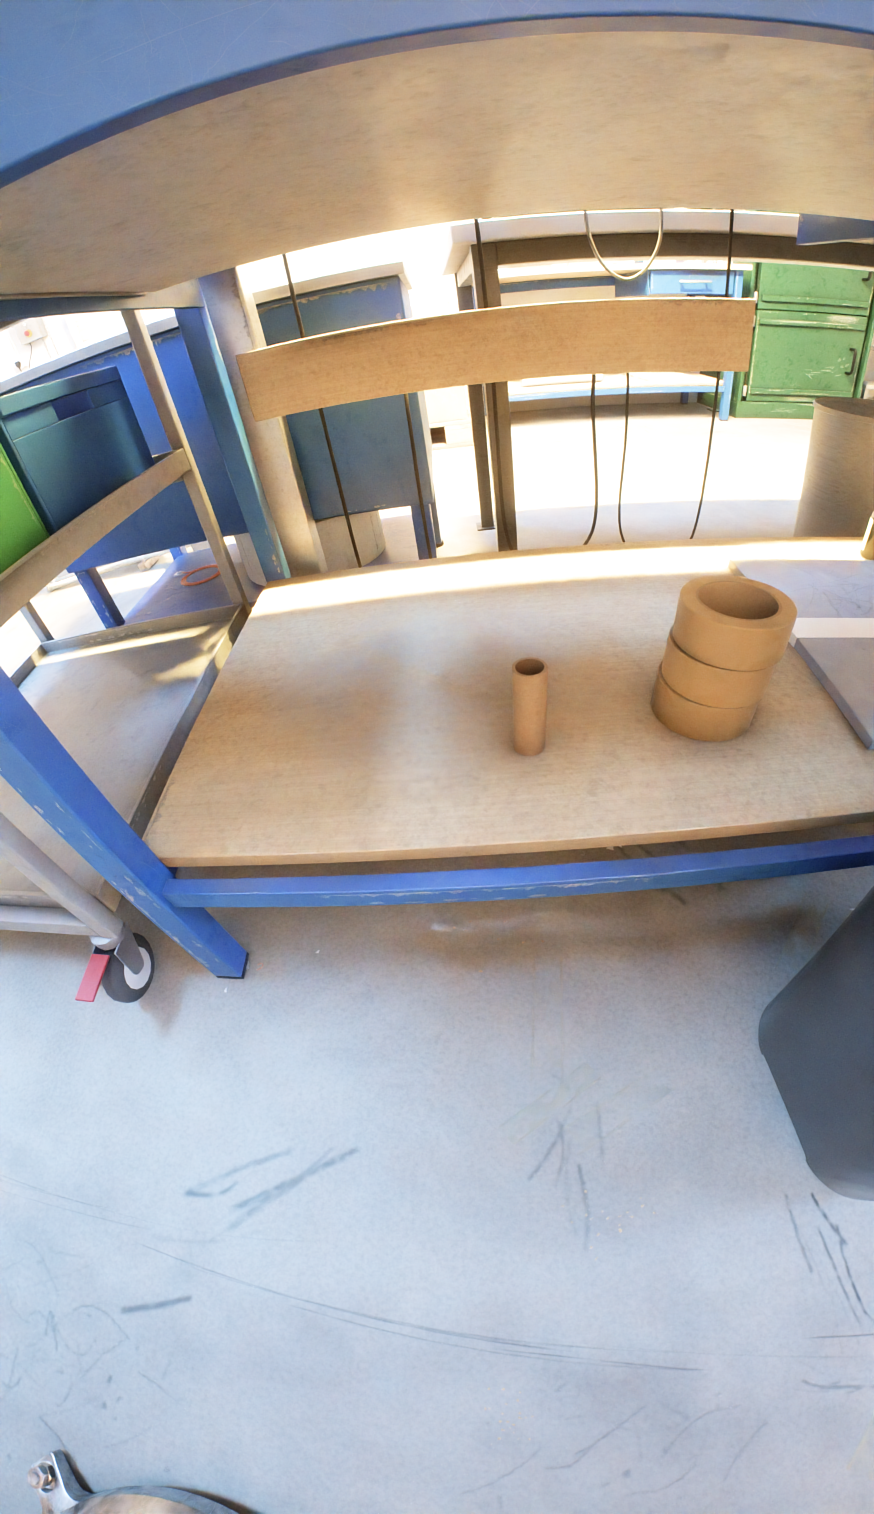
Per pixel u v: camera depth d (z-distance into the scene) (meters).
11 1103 0.576
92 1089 0.585
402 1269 0.416
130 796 0.738
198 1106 0.561
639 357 0.699
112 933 0.597
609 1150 0.466
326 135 0.172
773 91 0.127
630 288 2.219
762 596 0.459
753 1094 0.471
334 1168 0.496
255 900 0.512
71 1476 0.268
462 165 0.243
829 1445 0.228
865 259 0.563
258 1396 0.337
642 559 0.822
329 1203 0.470
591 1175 0.452
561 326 0.678
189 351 0.671
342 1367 0.354
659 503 1.618
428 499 1.005
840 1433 0.233
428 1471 0.280
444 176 0.263
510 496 0.972
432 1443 0.297
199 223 0.271
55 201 0.166
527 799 0.505
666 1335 0.333
